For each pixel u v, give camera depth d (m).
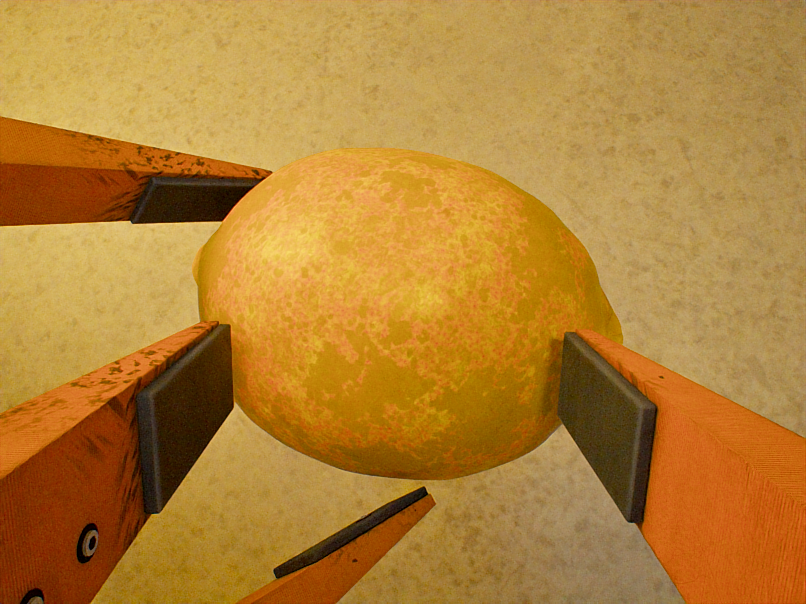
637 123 0.258
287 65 0.284
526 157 0.259
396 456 0.109
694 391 0.068
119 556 0.063
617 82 0.265
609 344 0.088
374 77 0.278
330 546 0.105
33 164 0.105
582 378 0.088
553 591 0.208
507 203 0.112
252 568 0.219
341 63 0.282
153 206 0.130
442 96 0.271
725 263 0.237
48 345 0.253
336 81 0.279
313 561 0.103
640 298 0.236
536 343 0.105
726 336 0.228
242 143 0.274
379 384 0.103
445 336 0.100
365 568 0.106
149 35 0.297
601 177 0.253
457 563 0.214
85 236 0.267
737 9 0.271
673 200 0.247
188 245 0.261
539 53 0.273
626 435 0.071
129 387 0.065
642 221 0.245
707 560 0.056
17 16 0.309
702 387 0.069
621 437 0.072
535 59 0.273
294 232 0.108
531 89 0.268
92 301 0.257
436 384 0.102
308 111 0.276
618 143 0.256
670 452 0.064
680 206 0.246
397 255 0.103
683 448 0.061
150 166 0.123
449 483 0.222
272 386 0.110
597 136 0.258
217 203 0.141
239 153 0.272
